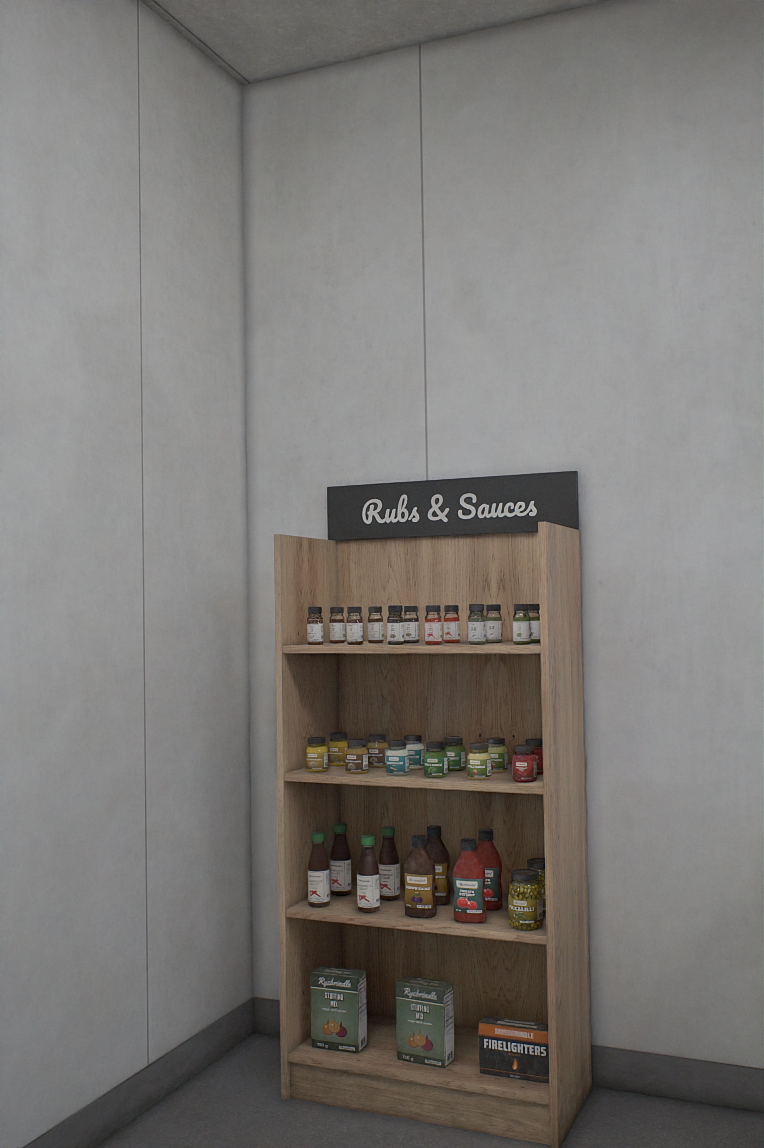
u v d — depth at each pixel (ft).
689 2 9.665
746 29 9.471
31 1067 8.197
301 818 9.981
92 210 9.124
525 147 10.228
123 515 9.402
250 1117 9.294
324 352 11.007
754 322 9.396
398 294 10.703
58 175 8.742
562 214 10.076
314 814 10.219
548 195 10.132
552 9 10.086
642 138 9.803
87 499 8.967
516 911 8.930
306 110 11.143
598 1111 9.303
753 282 9.406
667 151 9.714
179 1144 8.842
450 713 10.293
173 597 10.057
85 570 8.920
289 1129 9.068
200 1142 8.870
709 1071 9.400
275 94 11.289
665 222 9.708
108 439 9.240
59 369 8.692
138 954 9.434
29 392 8.368
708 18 9.598
